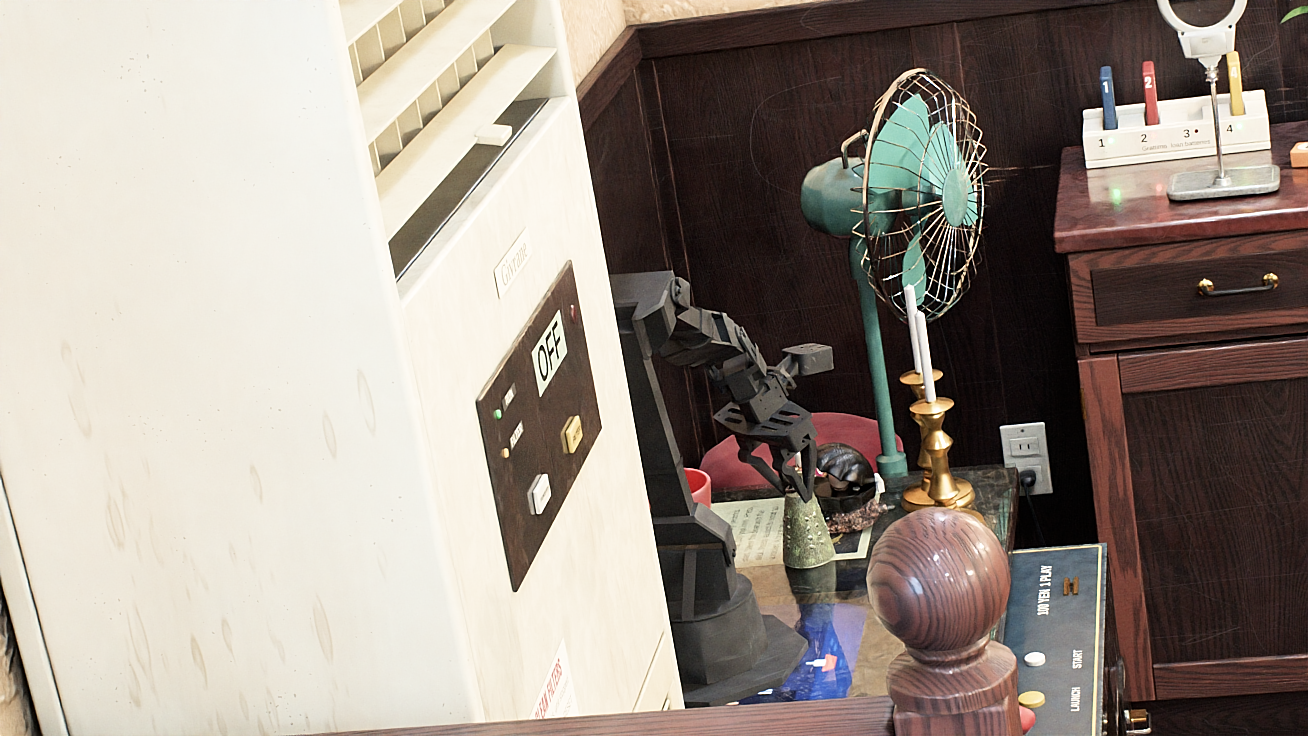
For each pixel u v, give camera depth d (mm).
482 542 1805
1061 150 3889
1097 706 2738
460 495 1765
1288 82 3795
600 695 2084
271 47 1616
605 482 2167
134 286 1689
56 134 1662
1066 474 4065
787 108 3940
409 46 1891
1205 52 3471
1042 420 4041
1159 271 3474
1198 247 3456
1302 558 3589
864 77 3903
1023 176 3913
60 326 1709
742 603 2717
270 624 1759
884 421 3515
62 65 1645
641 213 3894
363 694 1765
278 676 1772
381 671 1756
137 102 1644
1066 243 3470
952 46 3860
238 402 1705
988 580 1529
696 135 3979
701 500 2997
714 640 2702
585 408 2109
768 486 3785
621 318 2576
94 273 1691
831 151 3951
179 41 1625
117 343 1706
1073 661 2845
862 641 2783
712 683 2711
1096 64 3835
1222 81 3811
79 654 1793
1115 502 3601
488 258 1888
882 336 4039
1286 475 3552
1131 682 3691
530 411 1945
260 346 1688
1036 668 2843
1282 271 3445
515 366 1916
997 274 3972
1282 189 3490
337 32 1609
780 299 4047
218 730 1795
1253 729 3716
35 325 1712
